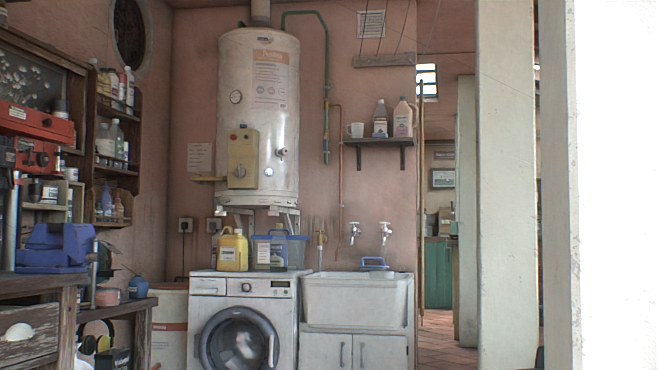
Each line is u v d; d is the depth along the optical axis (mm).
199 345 2974
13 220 2021
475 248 5220
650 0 595
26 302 1782
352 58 3674
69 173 2673
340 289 2979
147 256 3535
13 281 1496
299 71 3360
